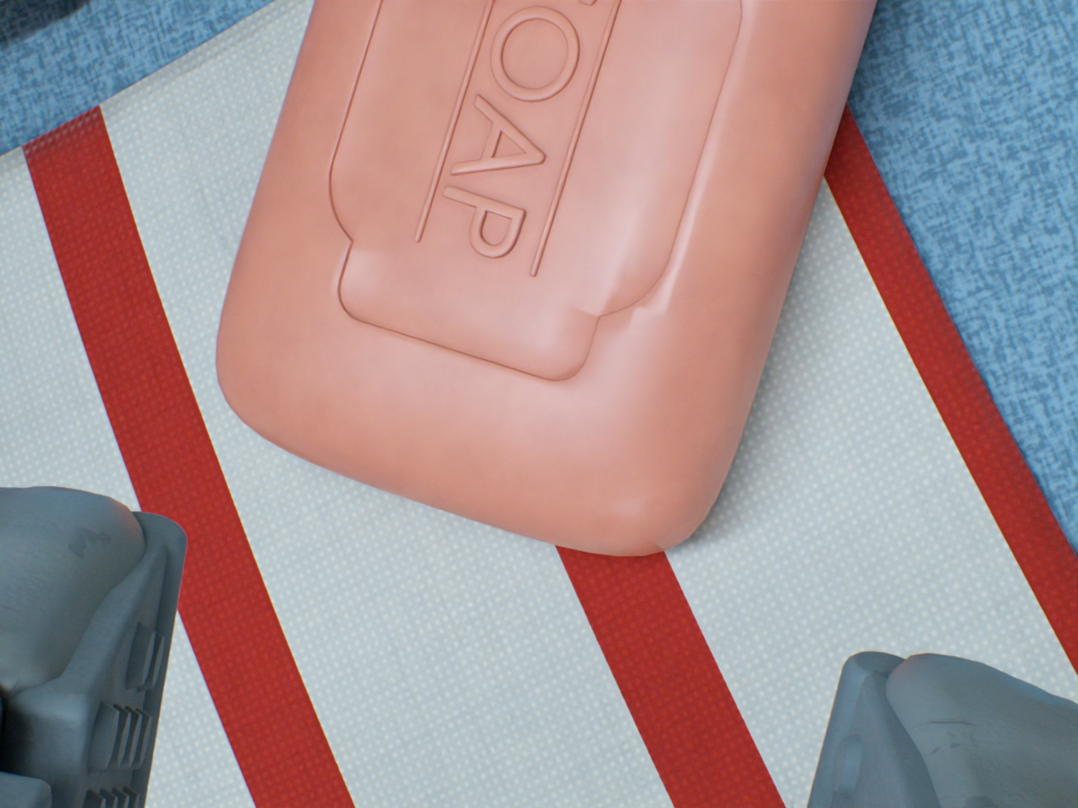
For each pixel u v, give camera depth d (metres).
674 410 0.272
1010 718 0.116
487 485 0.277
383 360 0.278
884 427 0.290
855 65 0.282
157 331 0.318
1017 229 0.289
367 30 0.282
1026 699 0.119
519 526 0.279
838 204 0.294
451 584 0.305
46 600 0.108
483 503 0.278
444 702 0.304
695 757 0.294
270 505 0.312
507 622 0.302
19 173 0.325
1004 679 0.121
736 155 0.271
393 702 0.306
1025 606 0.284
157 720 0.124
